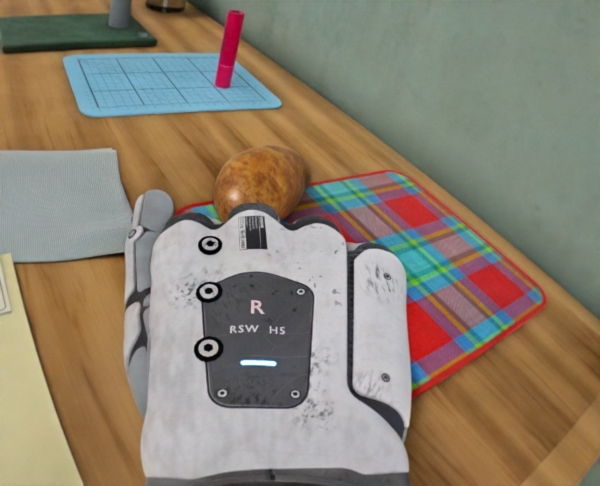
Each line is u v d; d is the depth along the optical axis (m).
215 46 0.726
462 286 0.367
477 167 0.476
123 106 0.492
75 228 0.324
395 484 0.089
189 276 0.133
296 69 0.697
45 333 0.251
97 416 0.219
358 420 0.099
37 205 0.335
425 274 0.370
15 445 0.190
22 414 0.205
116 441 0.211
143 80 0.557
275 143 0.503
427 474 0.229
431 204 0.464
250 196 0.331
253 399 0.102
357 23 0.583
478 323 0.334
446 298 0.351
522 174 0.434
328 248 0.142
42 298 0.271
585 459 0.246
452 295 0.356
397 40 0.536
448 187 0.511
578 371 0.314
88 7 0.782
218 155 0.457
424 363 0.293
